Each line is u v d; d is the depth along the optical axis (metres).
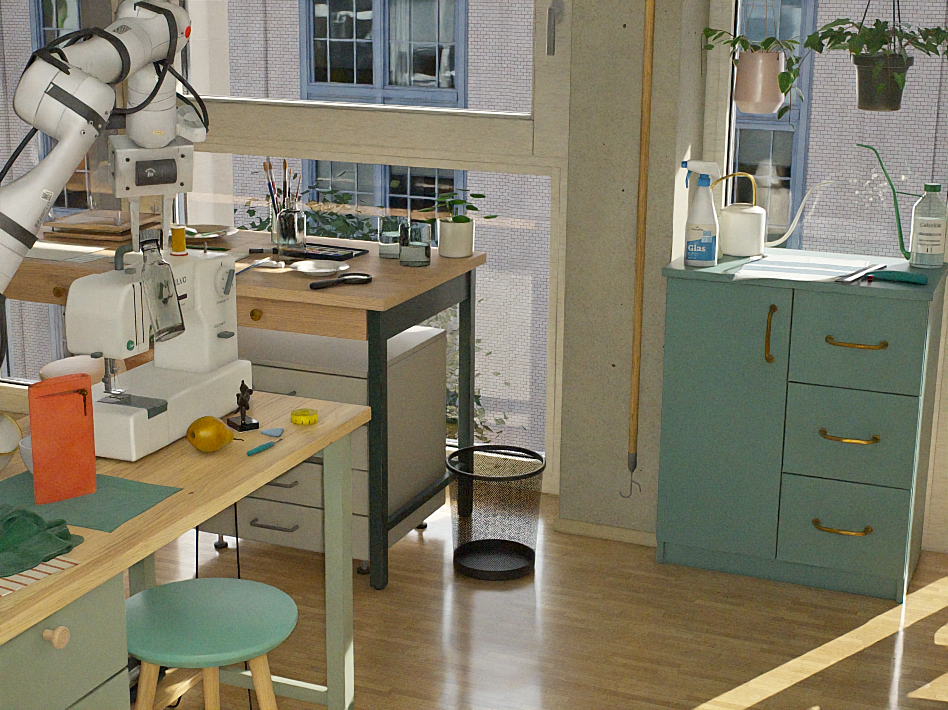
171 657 2.491
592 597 3.821
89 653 2.137
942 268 3.836
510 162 4.344
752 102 3.833
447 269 3.953
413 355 3.978
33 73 1.878
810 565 3.886
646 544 4.152
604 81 3.903
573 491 4.210
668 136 3.872
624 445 4.119
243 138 4.662
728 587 3.890
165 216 2.367
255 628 2.589
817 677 3.415
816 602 3.807
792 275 3.730
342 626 2.921
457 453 4.012
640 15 3.827
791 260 3.909
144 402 2.572
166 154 2.287
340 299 3.660
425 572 3.962
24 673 2.007
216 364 2.764
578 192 4.000
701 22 3.964
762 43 3.727
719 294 3.778
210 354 2.742
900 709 3.276
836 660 3.498
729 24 4.013
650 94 3.830
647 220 3.946
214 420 2.559
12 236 1.868
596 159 3.960
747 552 3.909
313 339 4.040
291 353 3.900
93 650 2.145
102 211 4.500
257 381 3.866
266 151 4.639
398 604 3.768
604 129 3.933
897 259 3.941
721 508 3.908
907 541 3.757
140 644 2.525
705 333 3.815
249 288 3.751
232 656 2.506
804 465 3.796
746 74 3.831
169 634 2.563
